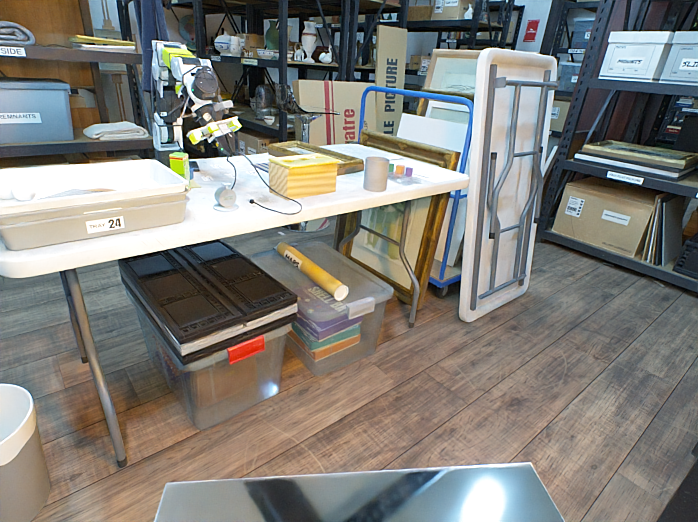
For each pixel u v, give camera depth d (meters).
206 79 1.012
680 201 2.704
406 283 2.133
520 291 2.282
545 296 2.324
